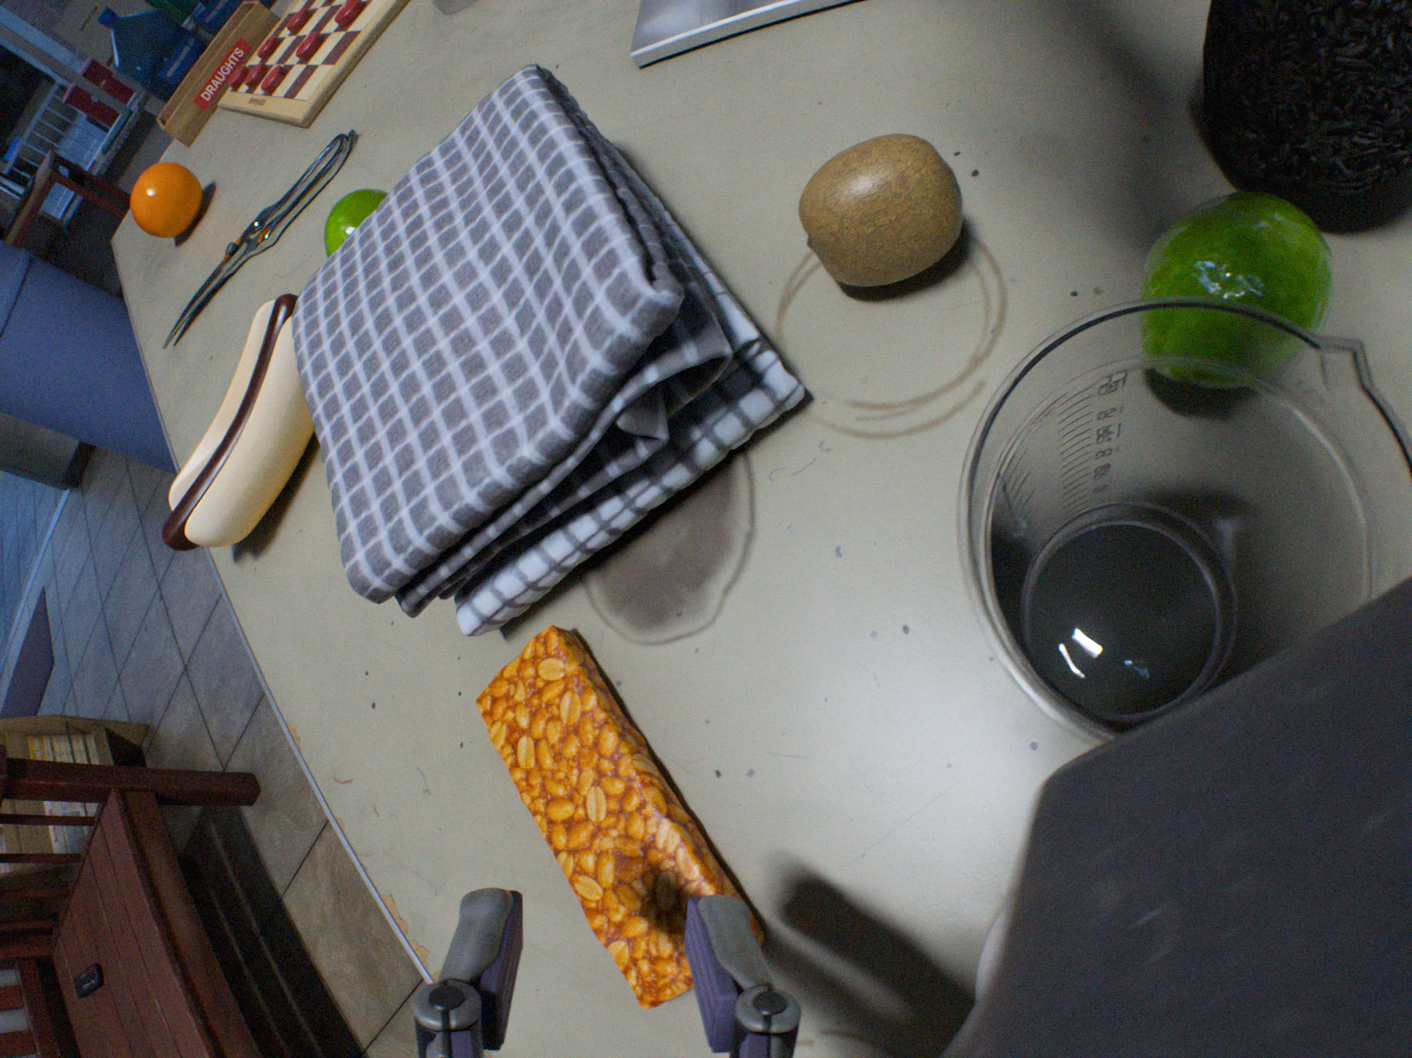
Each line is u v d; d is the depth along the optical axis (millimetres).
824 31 259
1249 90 139
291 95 514
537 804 215
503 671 232
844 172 180
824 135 245
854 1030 170
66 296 1480
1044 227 198
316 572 318
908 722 186
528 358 198
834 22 258
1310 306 126
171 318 523
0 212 1807
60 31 1672
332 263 255
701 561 225
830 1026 173
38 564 2749
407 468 208
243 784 1416
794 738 199
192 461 329
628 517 222
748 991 116
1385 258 146
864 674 194
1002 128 212
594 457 206
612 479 206
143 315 574
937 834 175
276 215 452
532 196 199
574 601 244
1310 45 116
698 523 229
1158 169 184
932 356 207
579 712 216
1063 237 195
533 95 210
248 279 452
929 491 198
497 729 228
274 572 336
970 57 224
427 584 218
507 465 192
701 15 281
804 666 203
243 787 1409
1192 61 184
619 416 185
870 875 180
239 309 445
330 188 426
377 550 208
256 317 322
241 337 429
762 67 269
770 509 219
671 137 281
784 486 219
